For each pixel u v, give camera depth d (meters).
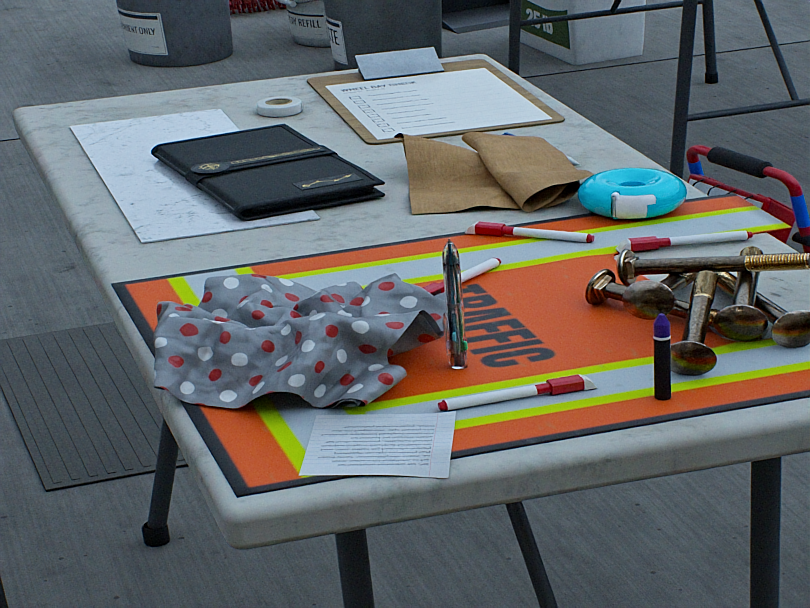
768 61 4.700
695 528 2.538
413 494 1.375
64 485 2.740
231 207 1.927
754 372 1.515
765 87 4.489
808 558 2.453
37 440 2.882
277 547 2.546
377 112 2.259
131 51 4.999
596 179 1.880
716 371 1.520
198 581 2.475
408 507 1.380
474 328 1.628
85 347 3.214
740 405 1.459
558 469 1.400
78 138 2.222
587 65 4.762
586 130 2.158
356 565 1.579
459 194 1.944
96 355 3.179
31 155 2.229
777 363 1.528
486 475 1.386
